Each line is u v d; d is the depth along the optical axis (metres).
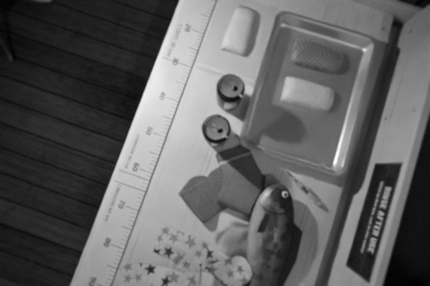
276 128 0.630
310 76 0.642
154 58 1.588
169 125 0.631
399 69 0.626
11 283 1.463
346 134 0.612
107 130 1.544
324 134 0.628
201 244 0.605
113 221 0.609
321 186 0.620
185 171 0.624
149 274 0.599
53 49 1.593
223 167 0.616
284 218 0.562
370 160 0.617
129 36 1.600
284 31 0.653
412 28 0.631
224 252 0.606
